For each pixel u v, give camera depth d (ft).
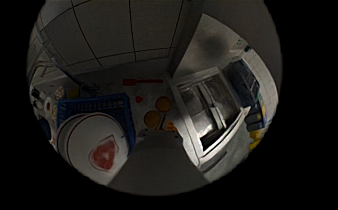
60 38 0.484
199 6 0.583
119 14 0.654
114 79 1.462
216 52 1.346
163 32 1.011
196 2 0.594
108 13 0.600
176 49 1.271
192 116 1.466
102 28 0.701
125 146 0.729
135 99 1.339
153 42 1.109
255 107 2.023
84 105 1.050
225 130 0.976
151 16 0.782
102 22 0.648
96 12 0.534
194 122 1.371
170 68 1.651
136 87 1.498
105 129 0.647
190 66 1.472
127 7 0.622
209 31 0.813
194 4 0.632
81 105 1.051
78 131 0.309
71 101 0.822
